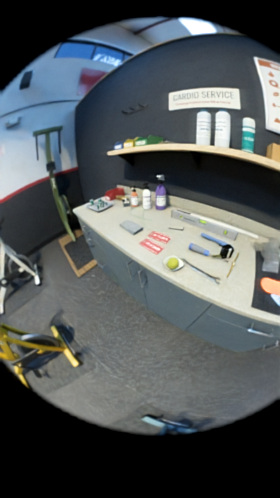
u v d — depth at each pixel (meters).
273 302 0.268
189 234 0.664
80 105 1.054
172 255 0.531
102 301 1.074
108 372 0.424
